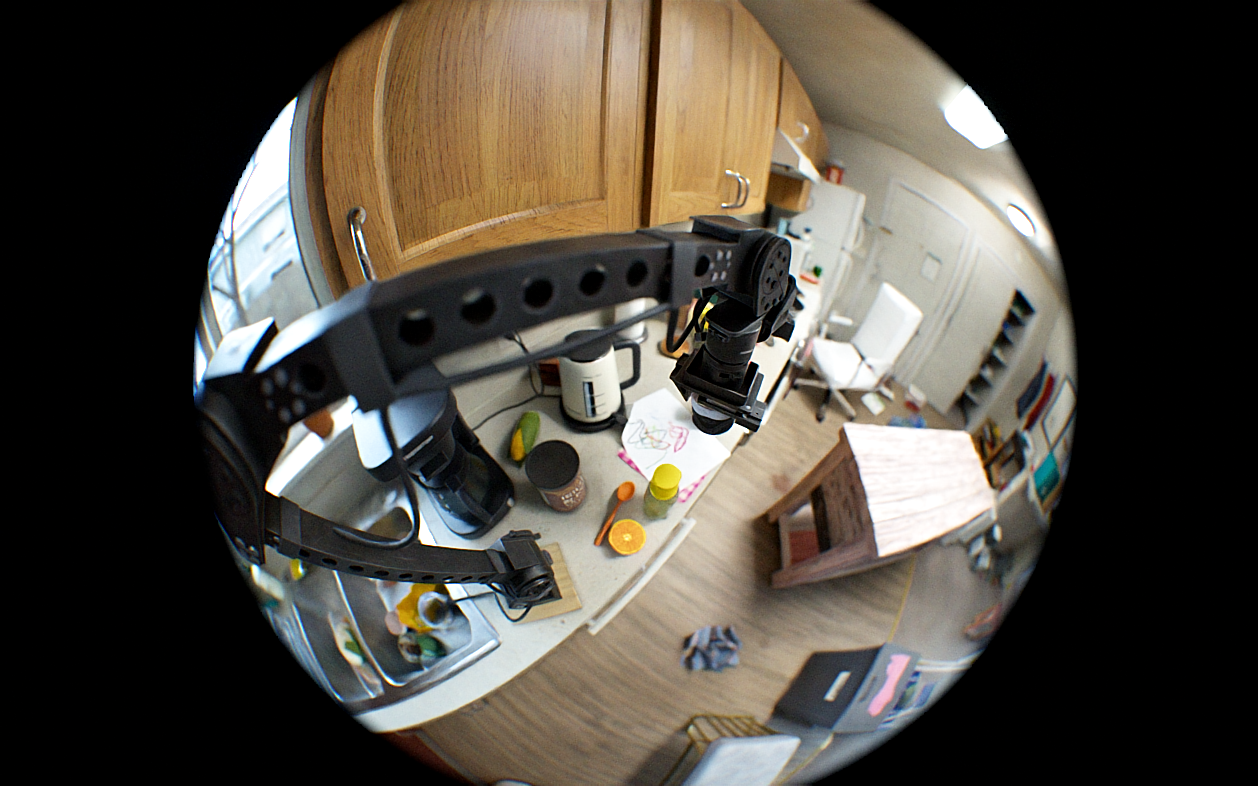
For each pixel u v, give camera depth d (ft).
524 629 1.108
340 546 0.299
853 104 2.648
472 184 0.695
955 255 3.836
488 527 1.519
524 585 0.957
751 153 1.970
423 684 0.534
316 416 1.044
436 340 0.293
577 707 1.893
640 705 1.996
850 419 6.096
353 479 1.409
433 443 1.011
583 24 0.435
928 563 2.759
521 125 0.673
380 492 1.550
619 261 0.413
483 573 0.732
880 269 6.365
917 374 6.858
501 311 0.336
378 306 0.216
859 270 6.966
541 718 1.602
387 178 0.453
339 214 0.368
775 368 2.980
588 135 0.903
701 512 4.580
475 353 2.174
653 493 1.523
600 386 2.023
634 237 0.468
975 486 1.652
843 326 8.359
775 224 5.964
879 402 6.702
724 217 0.661
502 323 0.348
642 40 0.674
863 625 2.384
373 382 0.236
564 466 1.536
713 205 1.946
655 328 3.448
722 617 3.142
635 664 2.582
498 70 0.441
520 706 1.714
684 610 3.278
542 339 2.659
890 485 2.069
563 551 1.538
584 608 1.268
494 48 0.351
